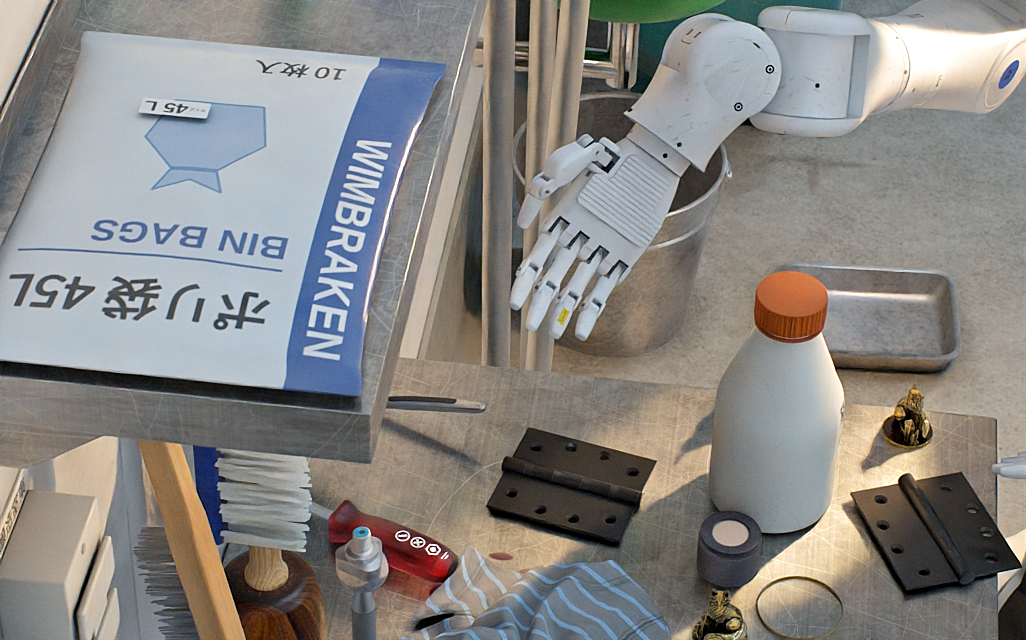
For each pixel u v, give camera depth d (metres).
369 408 1.304
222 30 1.544
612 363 3.689
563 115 2.474
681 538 2.209
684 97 2.114
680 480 2.261
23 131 1.467
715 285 3.819
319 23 1.551
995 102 2.413
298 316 1.334
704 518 2.227
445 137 1.488
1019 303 3.801
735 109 2.116
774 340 2.113
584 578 2.153
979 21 2.355
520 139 3.645
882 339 3.734
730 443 2.170
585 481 2.239
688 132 2.119
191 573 1.700
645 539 2.207
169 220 1.379
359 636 1.840
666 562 2.188
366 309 1.347
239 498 1.873
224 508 1.881
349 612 2.140
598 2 2.692
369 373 1.323
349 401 1.308
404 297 1.383
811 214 3.946
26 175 1.438
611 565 2.166
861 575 2.181
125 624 1.858
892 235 3.912
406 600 2.151
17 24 1.450
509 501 2.229
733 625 2.105
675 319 3.700
